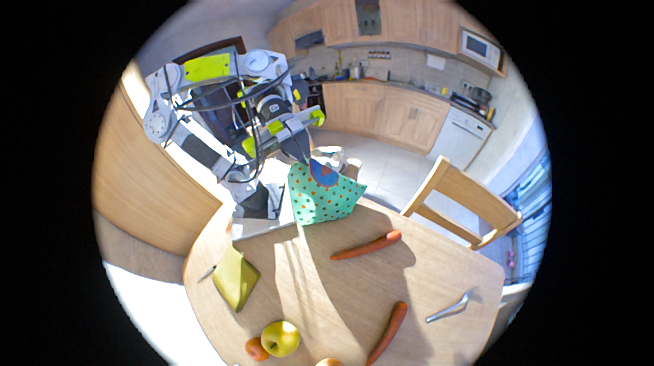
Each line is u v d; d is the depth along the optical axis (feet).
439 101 2.205
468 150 2.372
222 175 0.647
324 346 0.382
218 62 0.245
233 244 0.928
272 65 0.410
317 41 3.229
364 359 0.266
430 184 0.797
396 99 3.236
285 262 0.799
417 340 0.251
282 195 1.115
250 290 0.655
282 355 0.247
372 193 3.800
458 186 0.611
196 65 0.178
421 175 3.854
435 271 0.531
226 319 0.473
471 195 0.536
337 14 1.522
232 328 0.427
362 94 3.870
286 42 3.323
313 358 0.315
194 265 0.781
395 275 0.615
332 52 3.810
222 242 0.949
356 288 0.624
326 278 0.698
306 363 0.284
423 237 0.712
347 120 5.361
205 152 0.499
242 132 9.381
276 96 0.567
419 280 0.539
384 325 0.416
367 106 4.190
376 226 0.859
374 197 3.698
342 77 3.788
